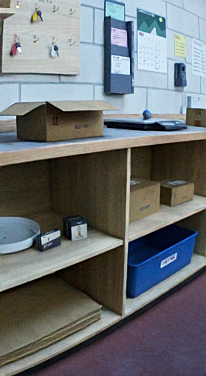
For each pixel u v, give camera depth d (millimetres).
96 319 1333
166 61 2030
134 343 1347
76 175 1436
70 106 984
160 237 2013
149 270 1541
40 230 1380
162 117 2099
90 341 1340
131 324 1485
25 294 1421
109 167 1268
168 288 1612
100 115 1161
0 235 1296
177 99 2205
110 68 1658
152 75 1974
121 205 1258
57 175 1549
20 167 1473
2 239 1258
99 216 1371
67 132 1069
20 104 1064
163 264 1620
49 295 1421
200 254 1958
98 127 1167
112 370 1180
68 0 1407
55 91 1523
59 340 1221
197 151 1844
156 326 1462
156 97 2043
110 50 1630
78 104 1025
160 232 2008
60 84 1534
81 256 1149
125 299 1373
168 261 1649
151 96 2008
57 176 1551
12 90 1369
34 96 1452
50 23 1381
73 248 1212
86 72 1624
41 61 1407
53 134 1029
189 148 1881
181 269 1793
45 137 1017
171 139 1317
